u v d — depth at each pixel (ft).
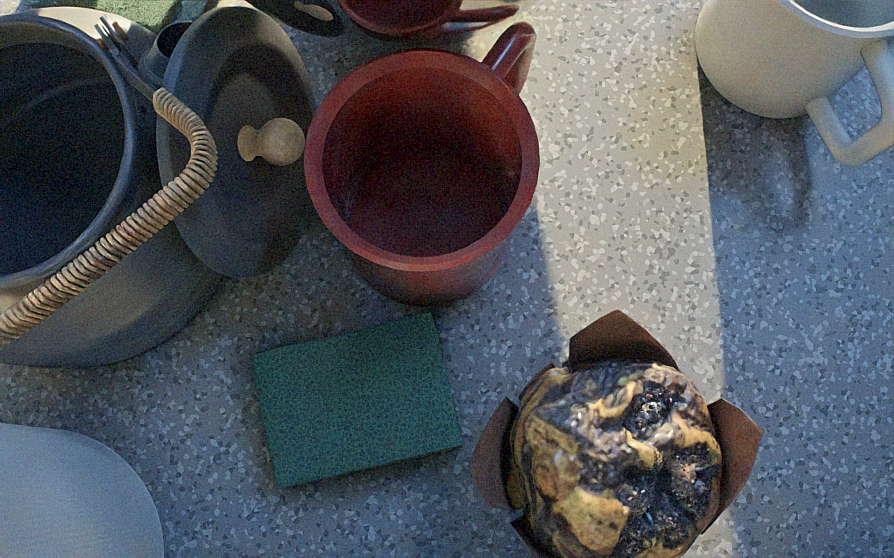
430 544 1.299
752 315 1.347
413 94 1.197
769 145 1.397
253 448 1.333
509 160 1.202
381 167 1.392
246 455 1.331
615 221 1.382
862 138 1.215
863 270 1.355
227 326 1.369
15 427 1.118
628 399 1.103
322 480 1.321
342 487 1.318
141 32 1.226
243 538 1.308
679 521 1.105
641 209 1.384
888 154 1.389
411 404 1.261
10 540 0.845
